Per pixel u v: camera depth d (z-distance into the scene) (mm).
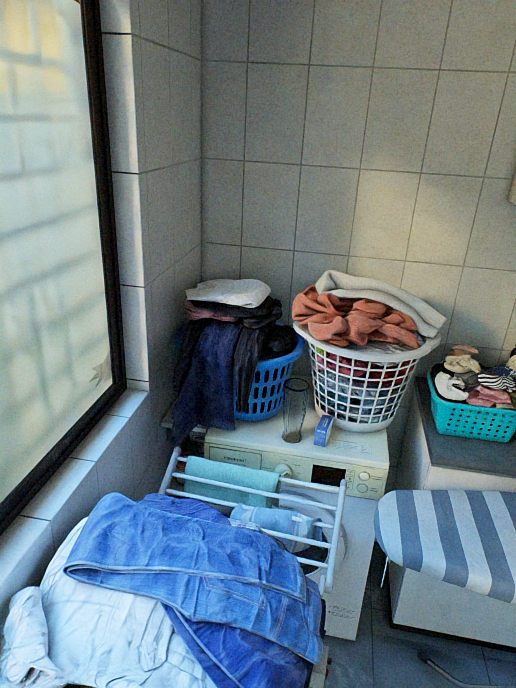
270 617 912
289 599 966
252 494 1498
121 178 1299
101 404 1413
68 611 915
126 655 846
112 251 1366
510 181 1662
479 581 1208
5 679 843
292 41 1608
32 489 1110
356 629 1887
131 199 1317
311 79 1642
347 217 1800
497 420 1563
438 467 1568
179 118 1533
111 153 1277
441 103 1606
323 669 1120
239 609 903
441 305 1870
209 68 1682
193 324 1623
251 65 1656
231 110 1723
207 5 1609
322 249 1863
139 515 1046
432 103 1610
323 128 1695
